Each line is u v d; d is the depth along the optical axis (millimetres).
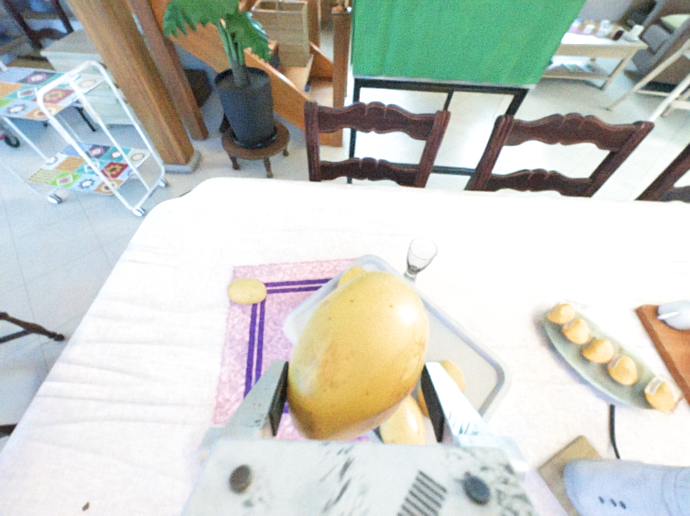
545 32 1161
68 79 1264
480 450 80
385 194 857
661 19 2858
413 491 71
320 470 76
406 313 128
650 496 346
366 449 81
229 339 612
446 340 489
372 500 69
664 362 599
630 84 3028
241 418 115
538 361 598
